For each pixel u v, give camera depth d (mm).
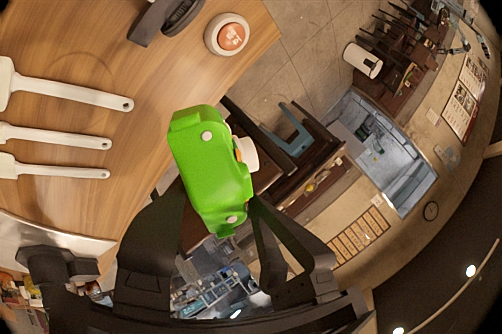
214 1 141
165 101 217
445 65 1303
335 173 2358
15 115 68
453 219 1199
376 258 1926
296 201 2613
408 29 1004
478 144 988
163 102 217
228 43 183
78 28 77
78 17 68
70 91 112
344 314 66
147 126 228
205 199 92
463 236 796
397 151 5134
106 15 88
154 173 312
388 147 5347
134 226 53
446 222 1338
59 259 228
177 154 89
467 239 690
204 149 92
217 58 212
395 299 1209
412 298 956
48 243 197
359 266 2042
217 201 95
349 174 2326
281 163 325
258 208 126
